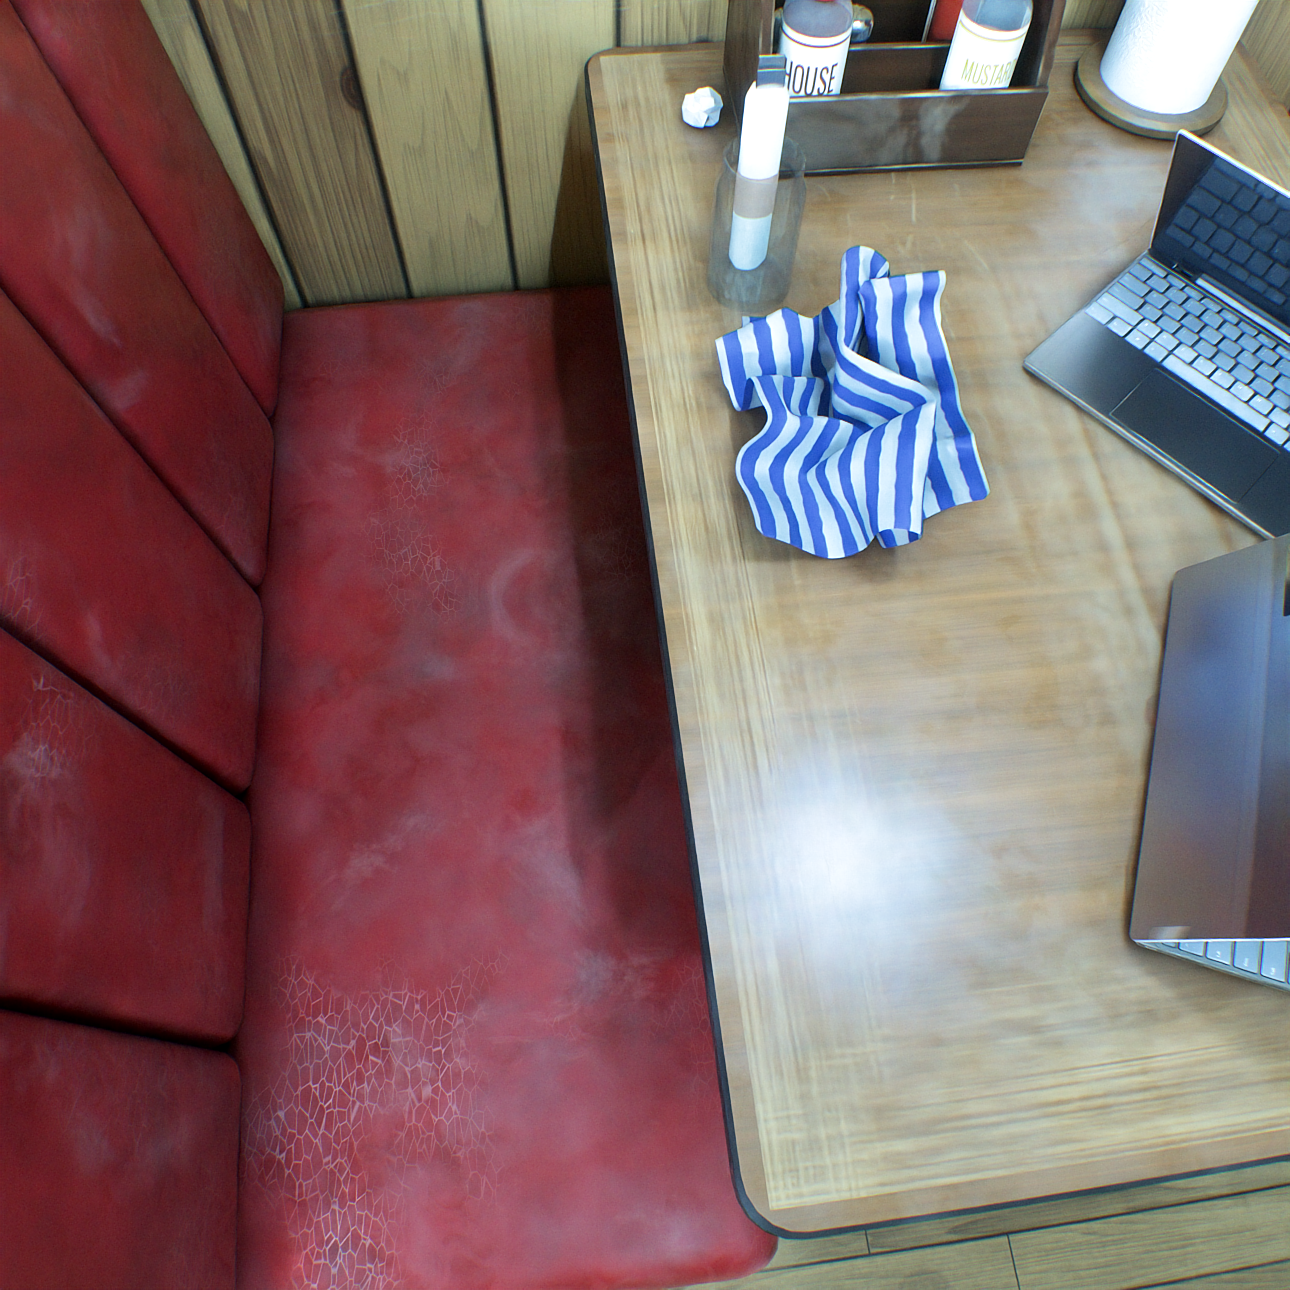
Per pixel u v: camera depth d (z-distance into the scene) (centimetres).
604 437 120.9
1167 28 94.8
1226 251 84.7
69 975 64.7
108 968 68.8
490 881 96.9
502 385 124.0
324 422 121.1
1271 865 59.8
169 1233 71.0
